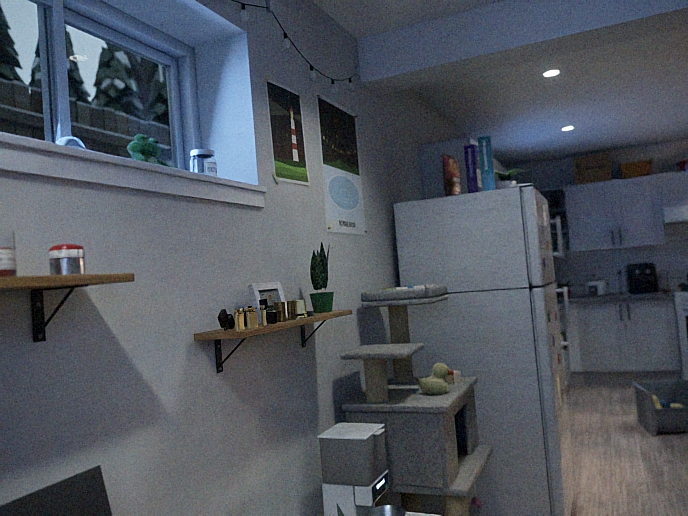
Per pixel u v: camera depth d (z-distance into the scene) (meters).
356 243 2.630
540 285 2.711
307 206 2.225
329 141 2.463
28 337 1.114
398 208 2.993
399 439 2.164
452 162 3.314
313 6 2.446
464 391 2.338
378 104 3.080
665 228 6.221
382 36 2.820
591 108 4.573
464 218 2.853
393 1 2.509
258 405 1.799
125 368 1.327
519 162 6.723
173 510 1.424
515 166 6.869
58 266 1.085
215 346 1.628
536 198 2.791
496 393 2.785
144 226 1.424
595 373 6.016
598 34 2.498
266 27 2.066
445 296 2.596
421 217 2.942
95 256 1.279
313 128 2.336
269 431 1.842
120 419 1.300
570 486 3.002
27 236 1.133
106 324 1.289
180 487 1.453
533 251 2.720
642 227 6.029
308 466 2.046
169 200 1.516
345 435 1.948
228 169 1.966
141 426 1.355
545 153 6.301
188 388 1.515
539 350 2.708
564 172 6.647
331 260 2.374
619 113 4.808
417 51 2.748
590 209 6.233
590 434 4.348
